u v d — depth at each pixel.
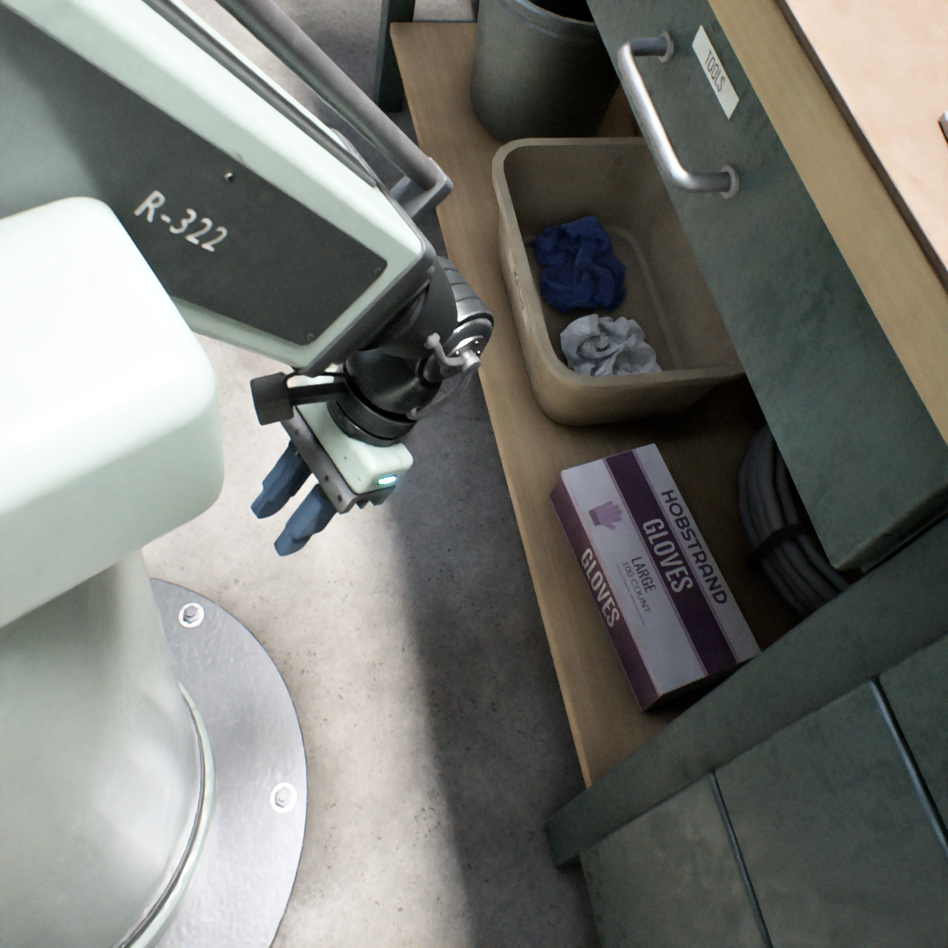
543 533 1.034
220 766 0.970
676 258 1.210
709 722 0.643
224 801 0.954
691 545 0.988
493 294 1.207
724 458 1.136
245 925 0.903
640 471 1.026
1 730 0.369
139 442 0.274
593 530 0.975
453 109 1.385
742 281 0.519
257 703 1.008
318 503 0.688
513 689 1.115
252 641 1.042
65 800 0.481
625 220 1.296
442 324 0.574
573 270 1.244
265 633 1.095
